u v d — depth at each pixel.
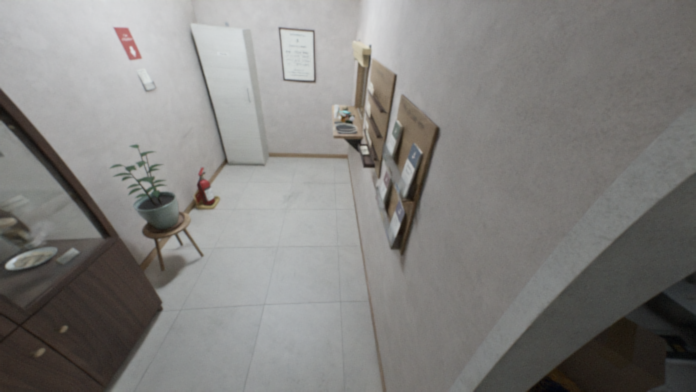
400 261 1.201
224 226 2.621
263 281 2.101
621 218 0.327
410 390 1.078
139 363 1.616
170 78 2.456
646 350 0.796
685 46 0.293
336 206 3.023
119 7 1.952
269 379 1.557
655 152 0.301
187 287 2.027
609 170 0.342
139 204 1.893
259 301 1.954
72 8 1.644
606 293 0.404
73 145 1.589
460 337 0.683
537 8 0.460
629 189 0.320
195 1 2.878
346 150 4.057
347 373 1.602
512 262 0.496
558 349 0.513
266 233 2.569
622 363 0.780
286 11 2.963
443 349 0.779
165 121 2.371
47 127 1.473
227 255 2.307
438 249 0.804
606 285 0.391
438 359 0.814
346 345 1.731
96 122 1.724
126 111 1.948
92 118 1.700
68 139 1.565
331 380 1.568
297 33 3.079
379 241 1.662
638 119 0.318
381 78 1.592
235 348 1.683
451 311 0.727
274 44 3.138
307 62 3.265
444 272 0.765
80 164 1.625
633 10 0.334
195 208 2.839
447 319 0.750
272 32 3.067
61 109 1.538
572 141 0.386
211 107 3.273
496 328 0.539
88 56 1.700
